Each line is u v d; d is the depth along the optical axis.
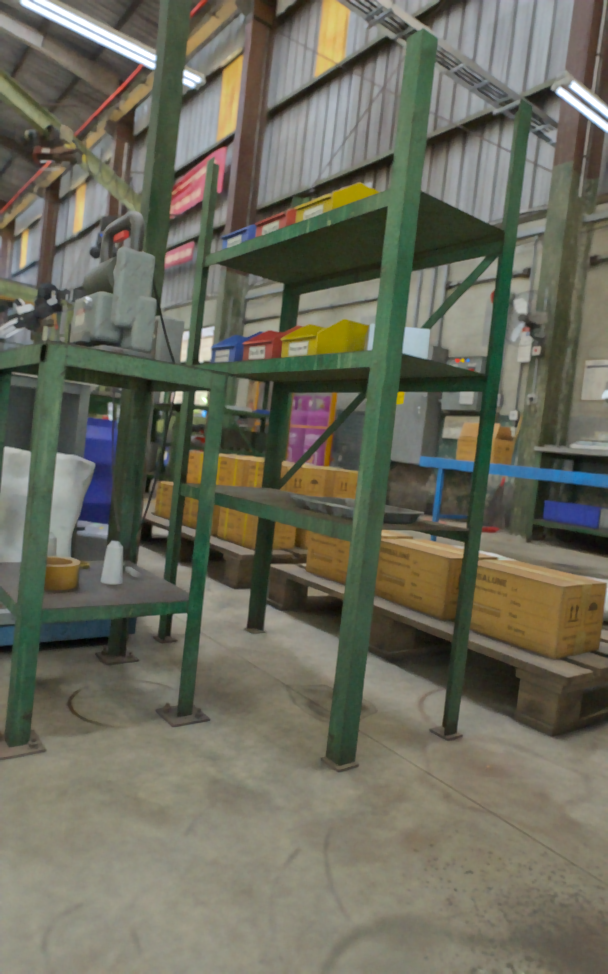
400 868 0.912
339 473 2.921
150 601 1.263
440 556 1.834
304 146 9.936
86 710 1.309
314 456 8.224
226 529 2.848
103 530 2.624
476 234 1.362
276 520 1.402
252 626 2.010
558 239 5.642
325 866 0.899
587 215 5.904
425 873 0.908
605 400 5.420
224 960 0.718
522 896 0.881
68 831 0.914
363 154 8.756
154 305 1.274
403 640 1.893
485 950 0.776
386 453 1.178
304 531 2.838
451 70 5.108
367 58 8.822
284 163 10.341
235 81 11.800
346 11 9.276
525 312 5.554
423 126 1.158
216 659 1.703
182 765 1.133
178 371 1.242
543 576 1.648
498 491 6.222
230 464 3.117
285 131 10.352
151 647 1.740
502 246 1.367
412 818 1.044
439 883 0.889
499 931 0.811
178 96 2.186
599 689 1.735
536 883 0.913
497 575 1.678
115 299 1.238
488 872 0.926
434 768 1.224
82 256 17.697
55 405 1.110
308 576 2.230
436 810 1.076
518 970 0.752
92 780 1.052
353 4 4.510
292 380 1.874
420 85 1.144
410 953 0.758
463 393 6.728
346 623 1.192
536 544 5.381
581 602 1.589
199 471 3.361
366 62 8.833
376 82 8.632
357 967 0.729
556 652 1.539
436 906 0.843
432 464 4.518
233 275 10.573
